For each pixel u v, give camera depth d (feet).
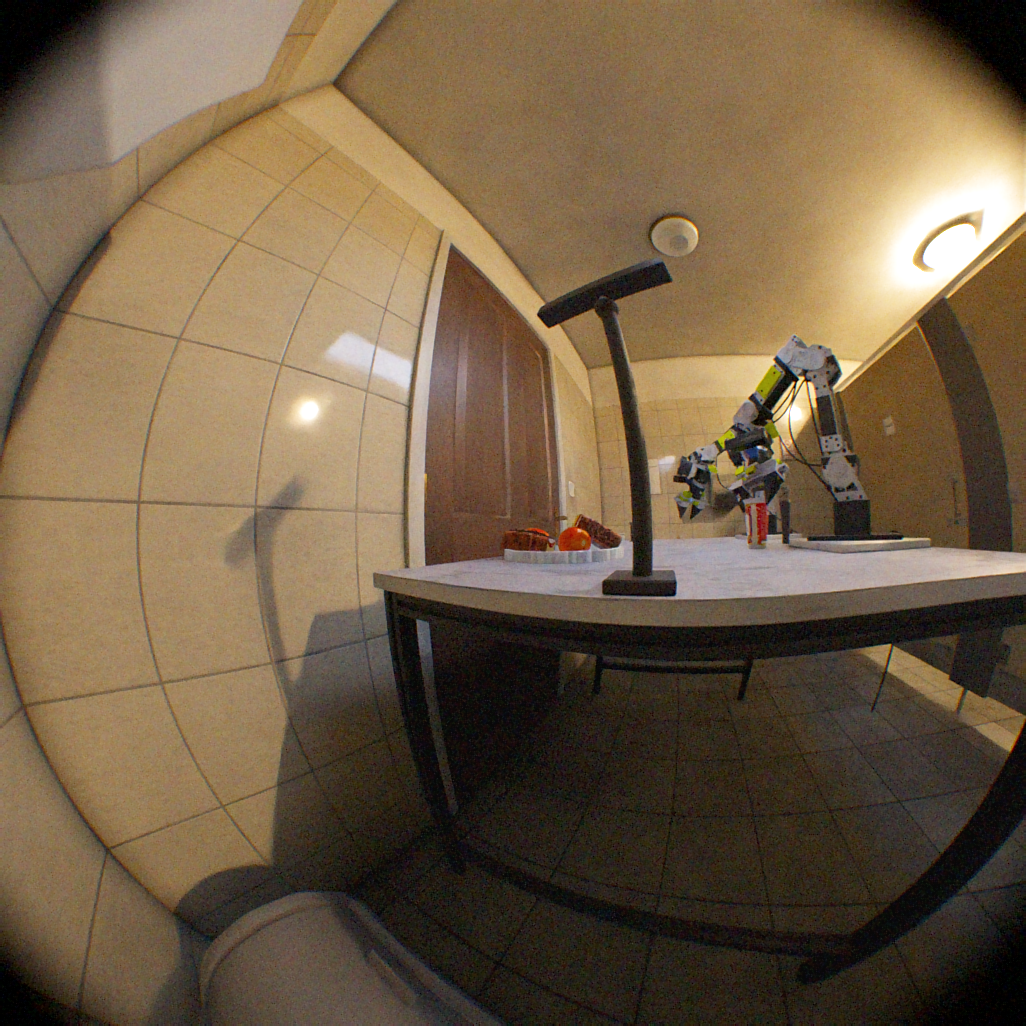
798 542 1.183
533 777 2.537
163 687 0.428
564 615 0.707
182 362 0.523
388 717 1.595
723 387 5.691
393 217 1.397
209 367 0.662
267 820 0.564
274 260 0.742
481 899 0.814
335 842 0.828
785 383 1.185
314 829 0.768
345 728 1.279
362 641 1.538
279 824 0.607
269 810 0.610
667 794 1.772
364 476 1.629
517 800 2.133
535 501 3.875
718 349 5.351
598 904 0.522
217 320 0.610
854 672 1.897
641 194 1.726
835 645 0.305
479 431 2.774
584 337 6.225
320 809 0.882
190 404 0.622
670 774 2.081
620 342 0.709
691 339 5.322
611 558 1.517
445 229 2.058
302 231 0.795
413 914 0.592
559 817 1.807
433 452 2.191
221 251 0.441
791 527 4.772
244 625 0.898
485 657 2.727
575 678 5.299
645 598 0.604
